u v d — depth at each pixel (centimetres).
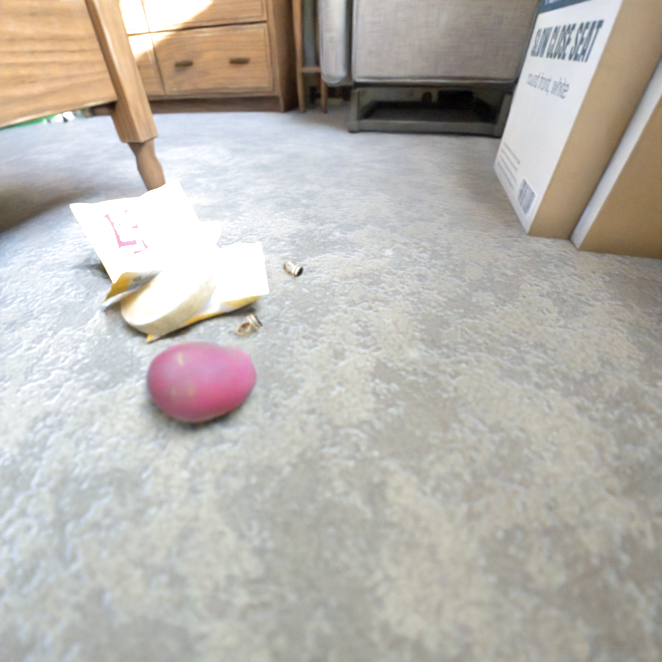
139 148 60.1
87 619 17.6
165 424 27.5
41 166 97.9
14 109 39.0
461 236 52.2
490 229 53.9
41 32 40.0
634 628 16.7
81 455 25.4
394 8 84.1
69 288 43.9
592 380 29.8
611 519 21.0
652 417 26.6
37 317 39.2
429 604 18.1
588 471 23.5
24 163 102.7
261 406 28.7
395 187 70.3
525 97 61.5
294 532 21.1
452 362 32.0
